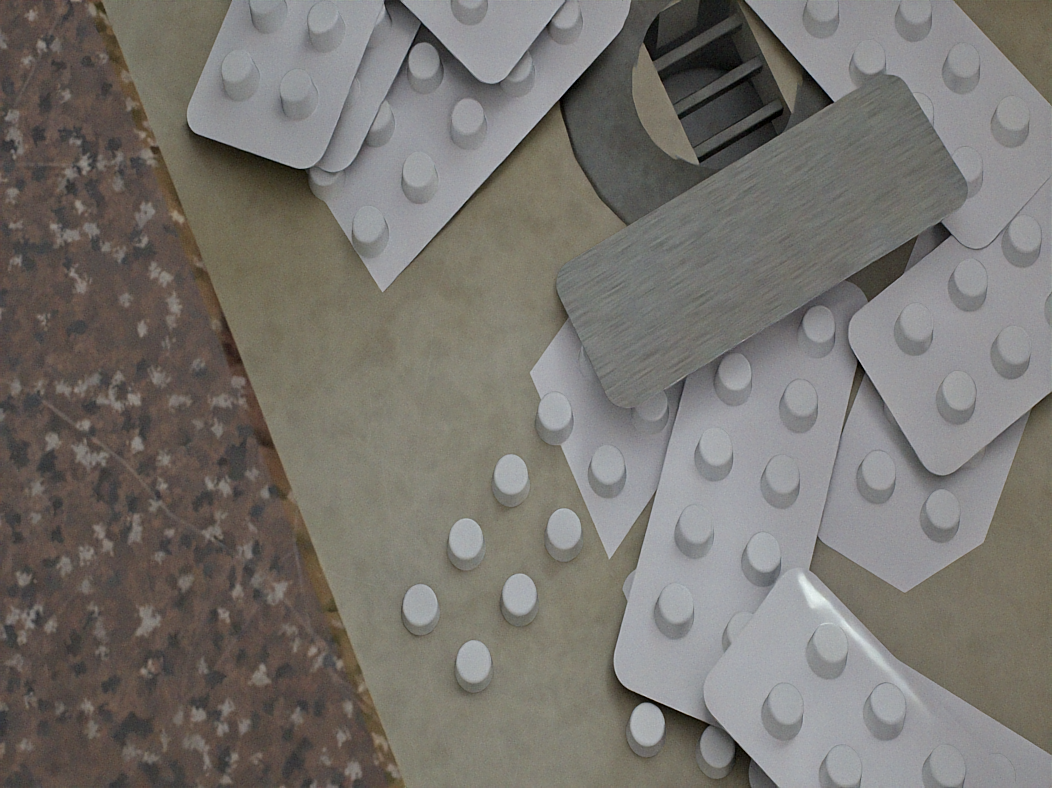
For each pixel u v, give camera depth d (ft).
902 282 1.733
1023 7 1.831
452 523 1.680
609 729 1.634
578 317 1.716
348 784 0.883
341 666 0.898
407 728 1.628
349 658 0.902
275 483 0.922
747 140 1.910
